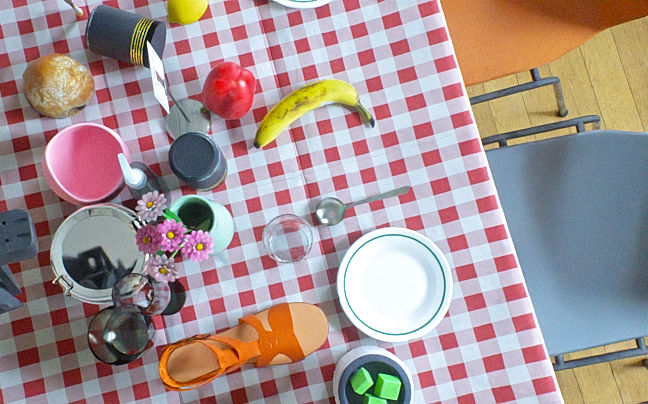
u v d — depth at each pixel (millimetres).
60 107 1165
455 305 1152
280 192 1185
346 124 1198
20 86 1213
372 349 1038
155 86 947
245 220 1179
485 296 1148
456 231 1164
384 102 1199
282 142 1195
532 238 1453
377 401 1004
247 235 1176
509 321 1140
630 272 1445
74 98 1166
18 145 1198
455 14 1516
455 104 1184
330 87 1170
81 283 1085
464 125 1179
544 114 1934
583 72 1947
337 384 1027
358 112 1200
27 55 1220
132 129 1202
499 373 1134
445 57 1194
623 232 1457
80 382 1148
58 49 1221
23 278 1167
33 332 1155
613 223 1459
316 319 1146
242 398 1143
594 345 1425
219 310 1161
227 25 1223
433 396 1138
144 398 1145
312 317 1147
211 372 1141
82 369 1151
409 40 1205
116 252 1090
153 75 946
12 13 1230
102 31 1148
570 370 1847
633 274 1445
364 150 1191
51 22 1227
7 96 1209
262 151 1194
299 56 1214
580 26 1510
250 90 1142
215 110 1159
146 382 1148
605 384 1842
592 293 1439
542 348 1130
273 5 1226
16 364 1145
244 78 1139
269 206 1182
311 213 1179
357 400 1026
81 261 1089
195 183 1106
